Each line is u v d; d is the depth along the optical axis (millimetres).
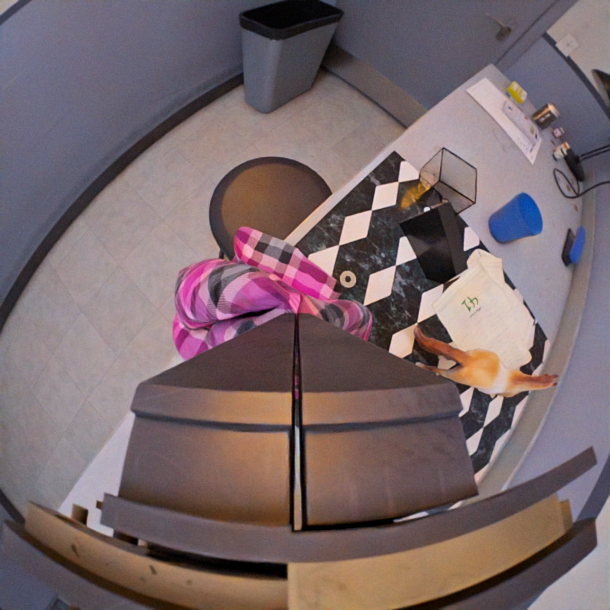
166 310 1169
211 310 188
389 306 410
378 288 411
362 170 437
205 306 197
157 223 1209
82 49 467
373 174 438
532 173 554
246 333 82
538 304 485
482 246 465
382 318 406
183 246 1220
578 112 629
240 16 771
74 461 947
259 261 377
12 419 873
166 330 1158
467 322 427
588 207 578
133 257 1167
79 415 1003
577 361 399
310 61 1162
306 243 400
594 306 424
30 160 632
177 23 688
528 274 488
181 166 1266
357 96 1538
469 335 428
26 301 1005
